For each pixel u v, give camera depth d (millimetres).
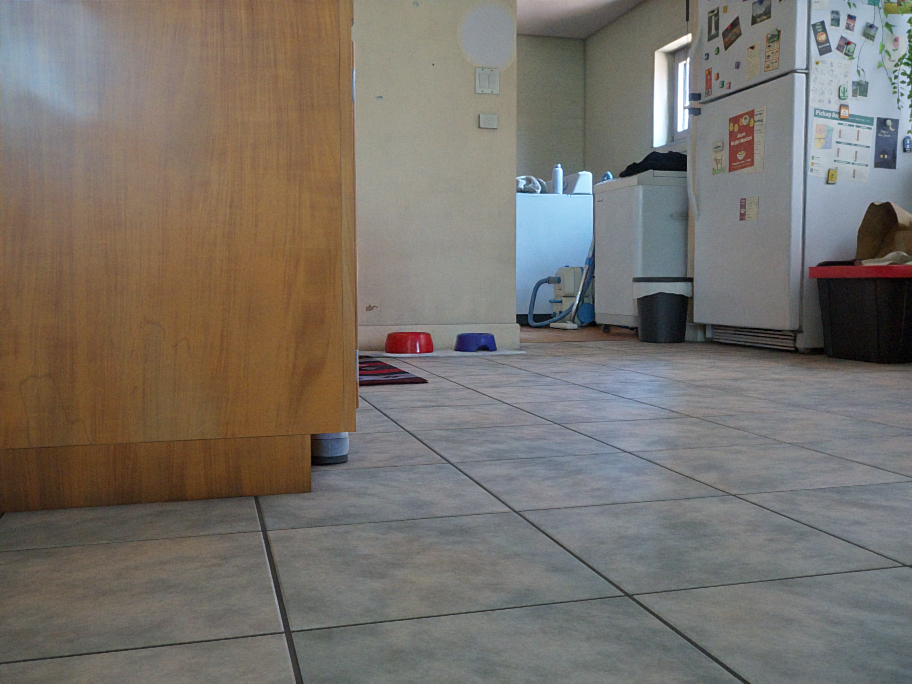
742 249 4072
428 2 4017
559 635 811
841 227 3808
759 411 2184
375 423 2020
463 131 4100
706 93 4331
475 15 4078
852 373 3057
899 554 1047
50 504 1264
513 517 1214
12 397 1241
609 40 7104
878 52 3799
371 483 1422
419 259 4084
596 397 2455
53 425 1258
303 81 1319
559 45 7487
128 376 1280
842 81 3761
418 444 1758
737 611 868
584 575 975
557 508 1269
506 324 4207
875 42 3792
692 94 4367
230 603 894
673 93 6429
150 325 1284
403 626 833
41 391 1251
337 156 1339
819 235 3781
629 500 1306
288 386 1342
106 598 910
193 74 1277
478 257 4159
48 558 1043
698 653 771
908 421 2023
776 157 3817
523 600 900
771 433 1872
